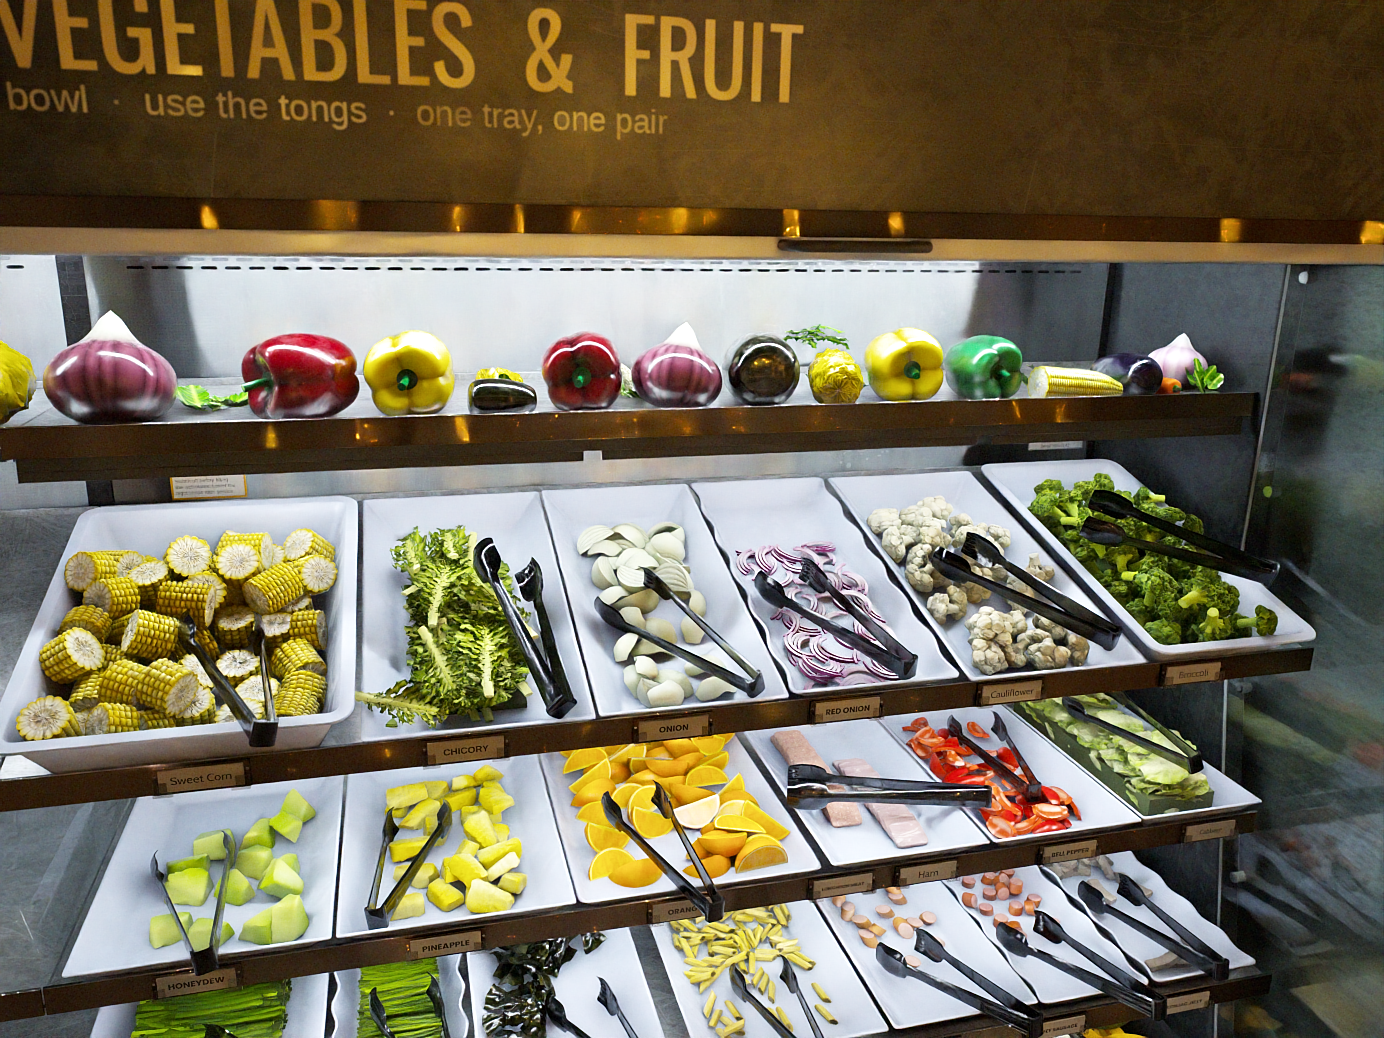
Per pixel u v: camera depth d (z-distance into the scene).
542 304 1.559
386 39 0.771
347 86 0.773
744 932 1.597
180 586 1.187
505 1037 1.391
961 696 1.301
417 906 1.286
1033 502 1.648
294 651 1.180
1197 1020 1.684
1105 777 1.612
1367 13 0.968
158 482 1.489
